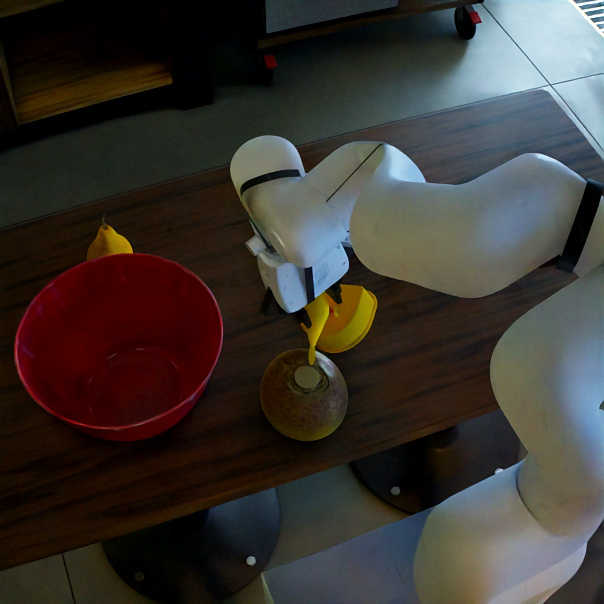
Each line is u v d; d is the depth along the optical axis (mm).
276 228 868
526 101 1667
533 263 660
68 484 1206
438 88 2816
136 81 2667
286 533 1942
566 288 628
